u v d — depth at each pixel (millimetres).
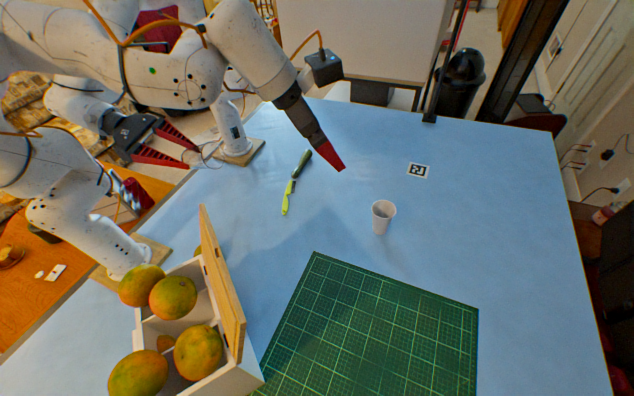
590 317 618
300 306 687
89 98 597
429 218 839
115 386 370
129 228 1476
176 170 2517
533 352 582
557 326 611
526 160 975
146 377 382
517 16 3288
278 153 1122
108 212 1421
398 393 551
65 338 684
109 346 662
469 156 1014
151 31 2870
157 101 353
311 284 724
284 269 763
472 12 4856
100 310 726
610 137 1660
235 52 359
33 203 551
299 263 772
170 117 3198
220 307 438
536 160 970
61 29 324
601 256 1107
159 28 2892
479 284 689
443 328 625
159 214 945
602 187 1501
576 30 2502
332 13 1621
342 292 702
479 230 796
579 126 2029
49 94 575
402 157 1041
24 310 1203
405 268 735
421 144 1085
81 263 1347
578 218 1375
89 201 617
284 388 573
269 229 862
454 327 625
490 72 3291
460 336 612
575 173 1909
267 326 663
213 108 952
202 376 399
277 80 396
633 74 1598
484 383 553
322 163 1056
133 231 907
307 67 432
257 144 1146
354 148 1103
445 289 688
